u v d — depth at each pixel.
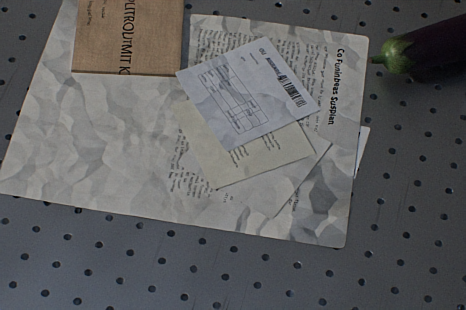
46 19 1.055
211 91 1.019
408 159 0.992
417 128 1.009
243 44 1.049
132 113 1.004
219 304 0.915
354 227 0.954
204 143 0.989
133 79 1.023
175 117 1.003
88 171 0.971
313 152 0.989
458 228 0.958
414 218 0.961
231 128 0.998
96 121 0.998
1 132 0.989
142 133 0.993
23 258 0.934
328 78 1.033
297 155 0.987
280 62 1.039
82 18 1.052
